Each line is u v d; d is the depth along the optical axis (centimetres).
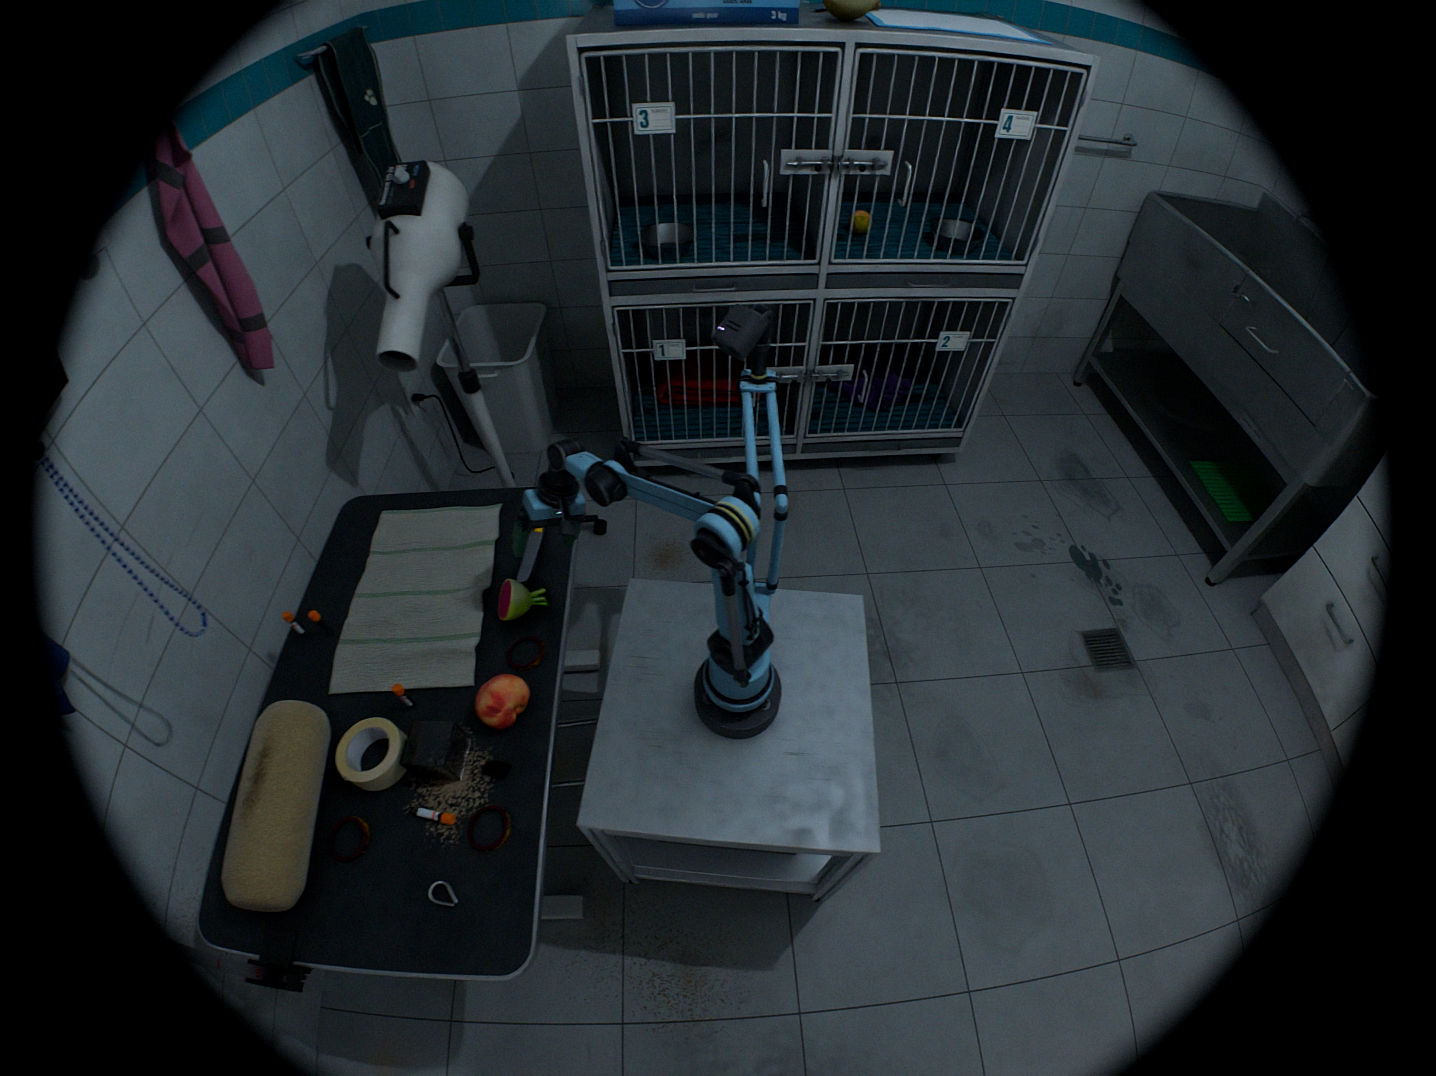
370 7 151.4
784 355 239.0
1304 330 144.0
